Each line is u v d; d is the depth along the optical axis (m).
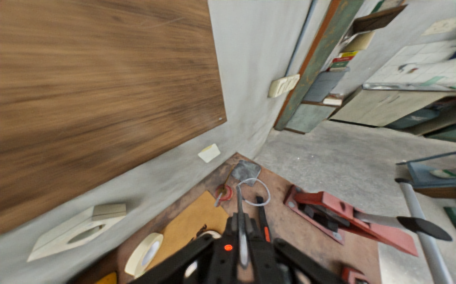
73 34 0.074
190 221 0.336
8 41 0.062
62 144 0.101
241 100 0.312
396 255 0.628
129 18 0.086
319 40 0.895
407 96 1.291
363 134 1.629
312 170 1.174
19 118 0.078
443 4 1.031
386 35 1.322
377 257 0.244
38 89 0.077
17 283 0.163
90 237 0.172
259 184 0.424
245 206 0.361
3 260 0.133
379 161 1.191
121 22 0.085
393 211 0.804
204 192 0.414
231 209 0.357
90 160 0.124
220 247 0.056
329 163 1.232
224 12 0.144
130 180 0.199
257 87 0.335
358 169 1.131
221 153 0.453
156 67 0.117
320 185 1.024
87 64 0.085
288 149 1.503
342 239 0.262
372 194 0.915
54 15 0.066
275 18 0.217
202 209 0.363
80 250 0.214
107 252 0.286
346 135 1.648
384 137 1.525
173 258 0.053
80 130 0.104
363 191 0.942
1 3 0.056
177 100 0.157
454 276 0.553
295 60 0.424
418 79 1.391
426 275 0.563
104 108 0.107
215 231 0.309
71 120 0.096
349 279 0.214
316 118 1.424
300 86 1.188
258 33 0.208
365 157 1.256
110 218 0.179
